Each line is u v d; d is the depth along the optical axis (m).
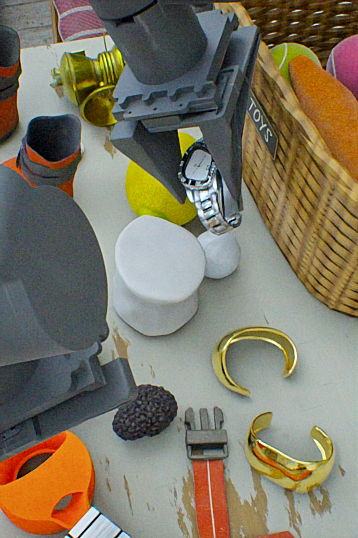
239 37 0.550
